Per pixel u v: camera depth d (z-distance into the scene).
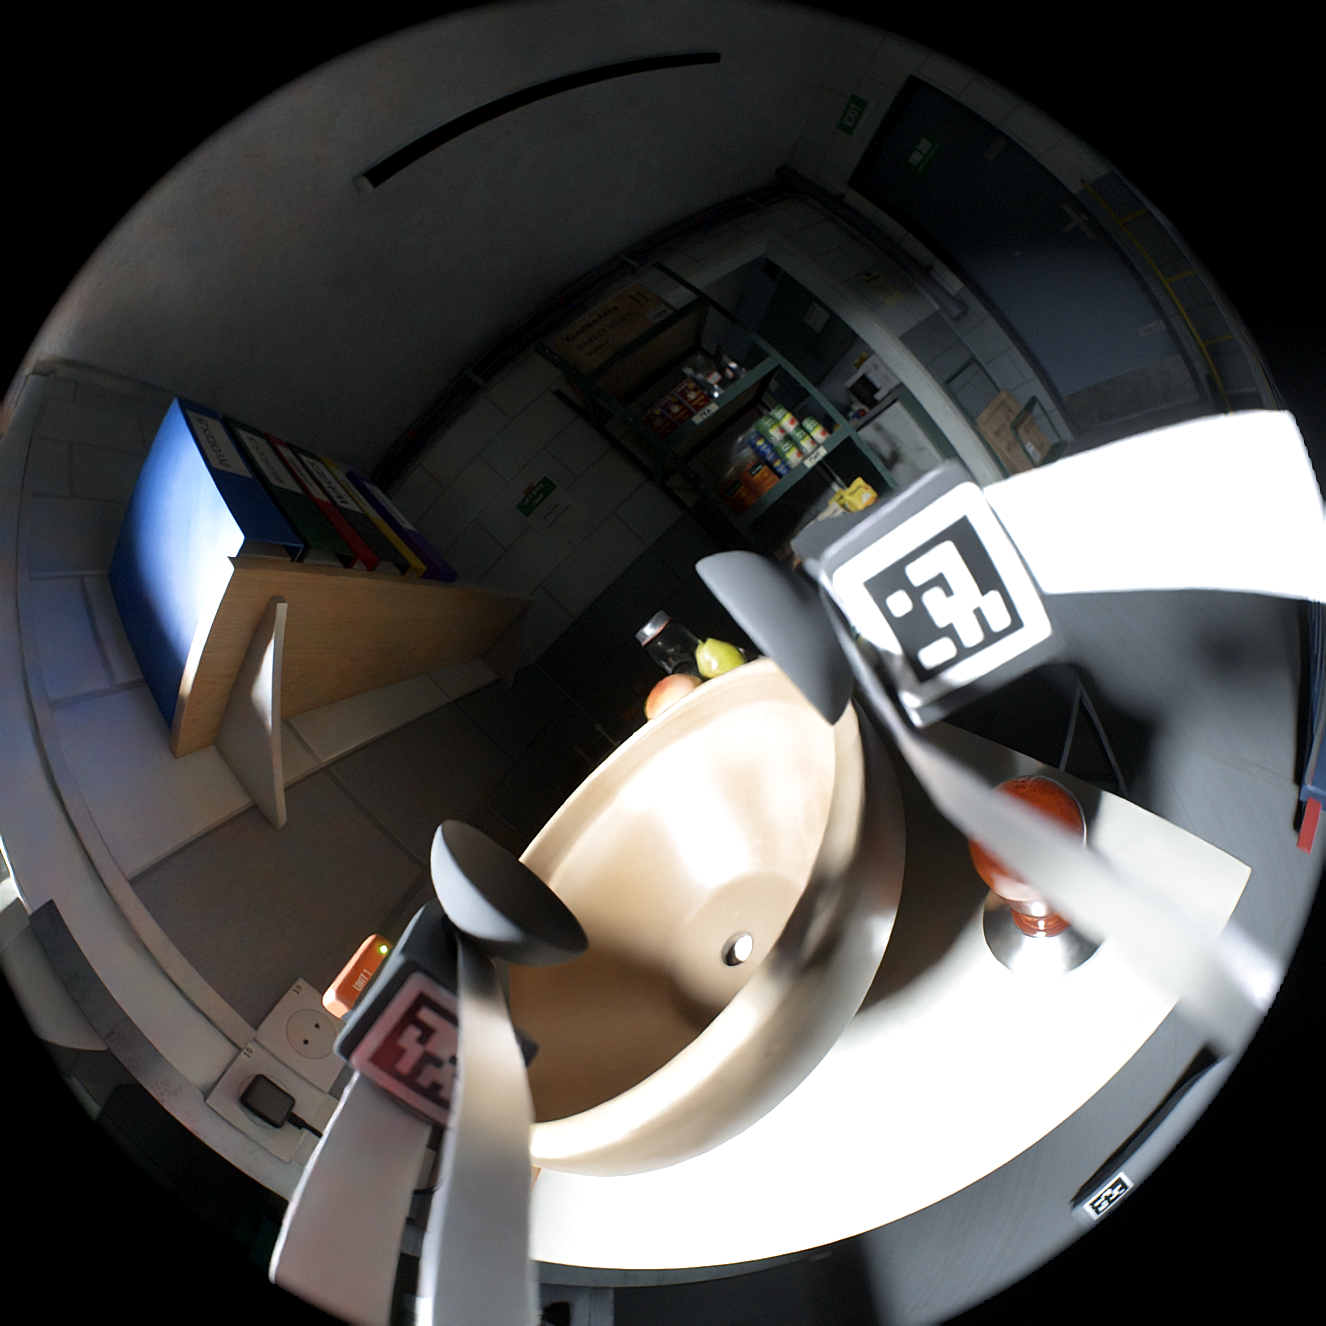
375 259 0.589
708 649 0.605
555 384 1.409
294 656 0.359
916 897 0.150
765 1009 0.056
